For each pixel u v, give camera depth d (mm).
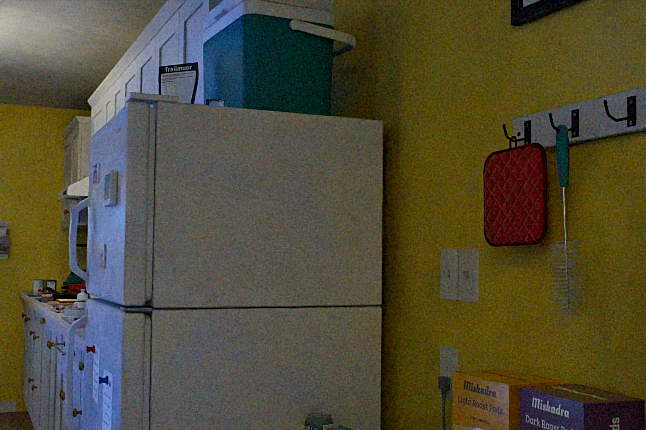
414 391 1960
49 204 6355
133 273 1776
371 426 1991
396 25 2101
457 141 1821
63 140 6416
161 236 1804
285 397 1905
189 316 1822
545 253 1532
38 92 5793
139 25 4067
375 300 2010
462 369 1774
